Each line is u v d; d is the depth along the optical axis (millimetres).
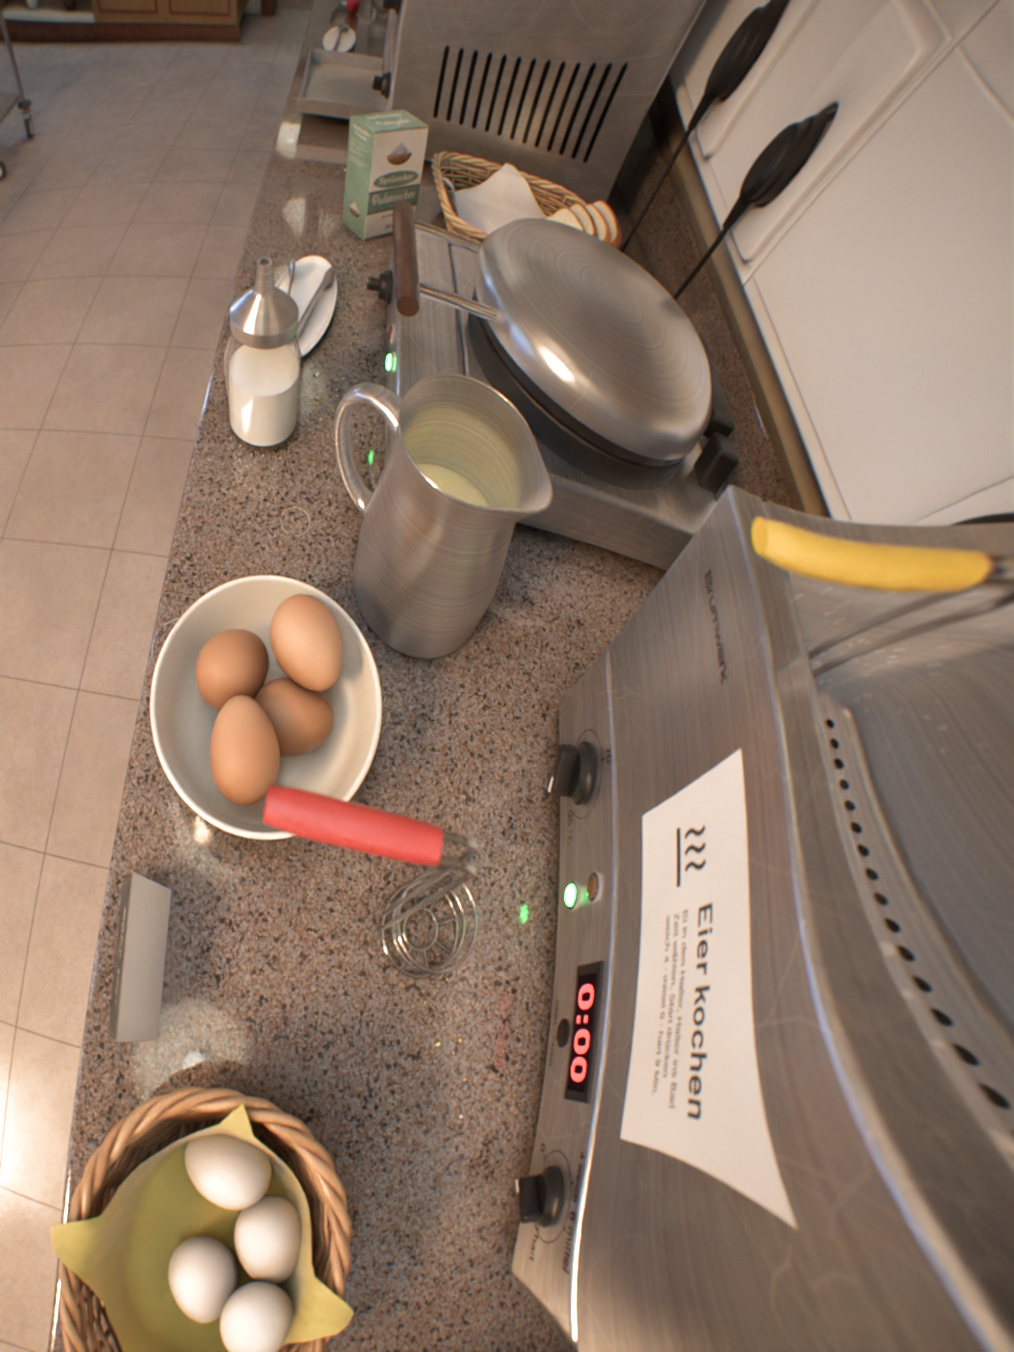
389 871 411
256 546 491
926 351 330
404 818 222
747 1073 166
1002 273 317
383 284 525
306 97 744
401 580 399
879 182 377
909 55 382
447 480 433
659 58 534
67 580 1525
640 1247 200
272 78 2652
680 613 266
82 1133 356
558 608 475
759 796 186
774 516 210
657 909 258
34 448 1668
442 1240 328
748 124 484
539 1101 357
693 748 246
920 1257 131
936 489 312
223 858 415
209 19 2769
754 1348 160
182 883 409
